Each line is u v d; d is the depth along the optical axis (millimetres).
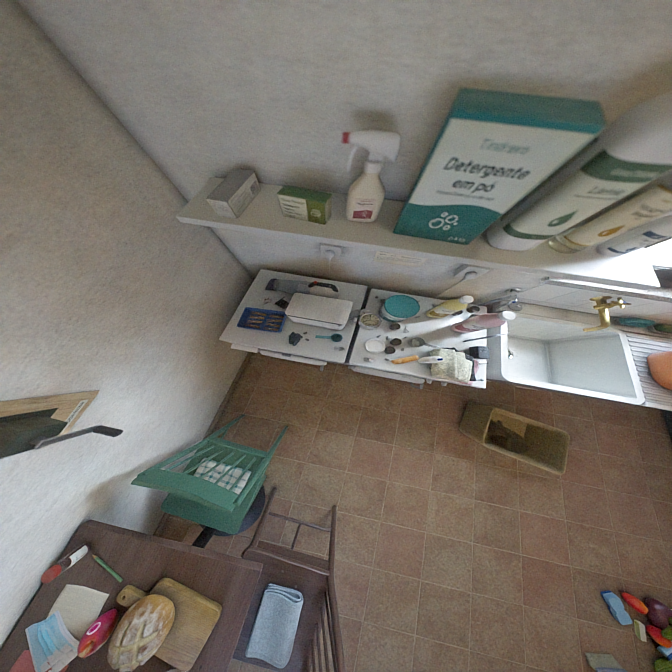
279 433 1425
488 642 1043
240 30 291
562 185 312
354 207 440
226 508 607
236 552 1172
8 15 300
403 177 460
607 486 1319
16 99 328
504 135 257
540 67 275
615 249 427
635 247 408
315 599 805
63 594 612
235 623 592
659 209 316
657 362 797
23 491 507
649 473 1351
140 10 290
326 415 1476
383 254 766
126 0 284
